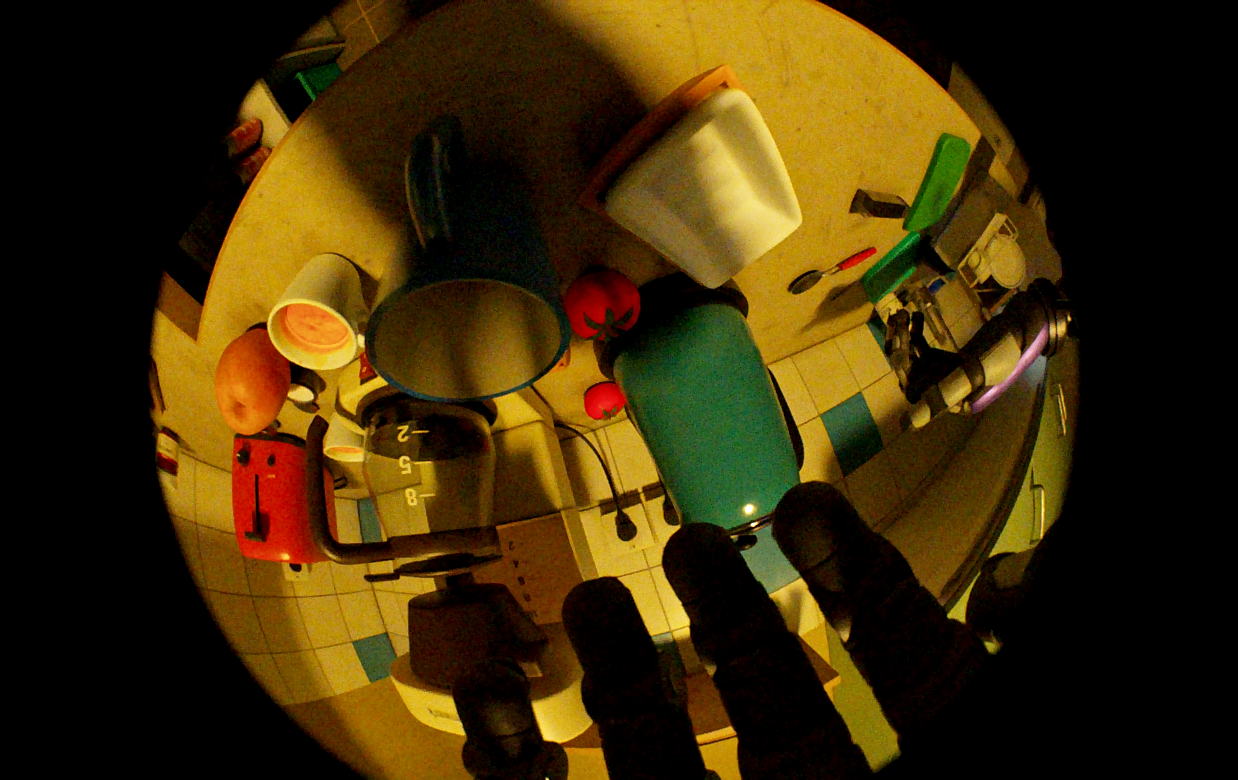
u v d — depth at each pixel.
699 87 0.069
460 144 0.074
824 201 0.178
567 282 0.207
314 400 0.169
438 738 0.239
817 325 0.461
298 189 0.053
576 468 0.564
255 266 0.059
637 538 0.463
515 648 0.119
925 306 0.432
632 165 0.099
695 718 0.216
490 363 0.137
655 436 0.233
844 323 0.510
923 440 0.420
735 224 0.162
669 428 0.222
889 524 0.381
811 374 0.547
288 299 0.067
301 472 0.212
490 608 0.149
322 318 0.099
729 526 0.186
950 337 0.389
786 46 0.055
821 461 0.478
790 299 0.335
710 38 0.060
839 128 0.105
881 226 0.217
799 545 0.054
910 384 0.200
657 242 0.133
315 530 0.094
